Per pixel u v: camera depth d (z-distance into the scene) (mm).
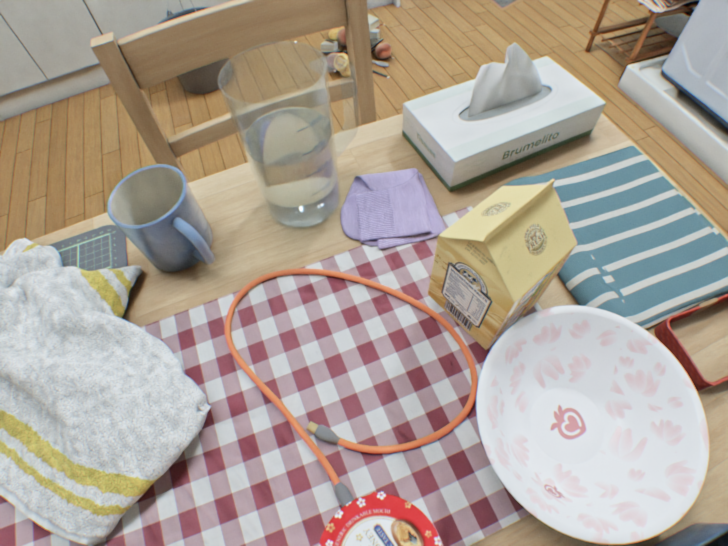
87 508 310
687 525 304
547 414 344
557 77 520
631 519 262
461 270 338
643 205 466
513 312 333
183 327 417
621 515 268
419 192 478
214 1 1728
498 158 481
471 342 395
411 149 532
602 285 402
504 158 487
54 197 1482
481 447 346
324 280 438
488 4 2041
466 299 360
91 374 343
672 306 398
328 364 391
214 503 331
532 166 509
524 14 1982
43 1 1465
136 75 589
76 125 1698
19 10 1454
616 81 1682
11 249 462
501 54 1801
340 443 346
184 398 346
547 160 513
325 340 403
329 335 406
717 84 1373
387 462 344
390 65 1782
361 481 337
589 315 335
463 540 310
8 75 1612
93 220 498
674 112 1466
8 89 1654
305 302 425
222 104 1700
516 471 289
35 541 317
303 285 436
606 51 1799
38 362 345
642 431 317
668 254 431
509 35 1882
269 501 331
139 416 332
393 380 380
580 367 354
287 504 330
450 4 2051
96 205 1447
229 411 371
